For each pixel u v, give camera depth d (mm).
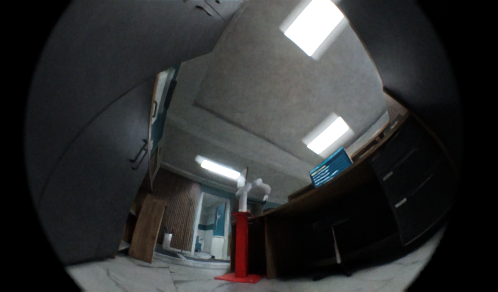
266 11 1389
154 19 215
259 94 2435
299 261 972
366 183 890
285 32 1599
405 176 308
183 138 3040
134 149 548
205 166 3766
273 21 1503
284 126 2947
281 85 2289
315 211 1301
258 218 1270
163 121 2333
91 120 181
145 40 249
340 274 386
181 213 3223
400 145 389
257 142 3098
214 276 785
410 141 323
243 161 3598
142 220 884
